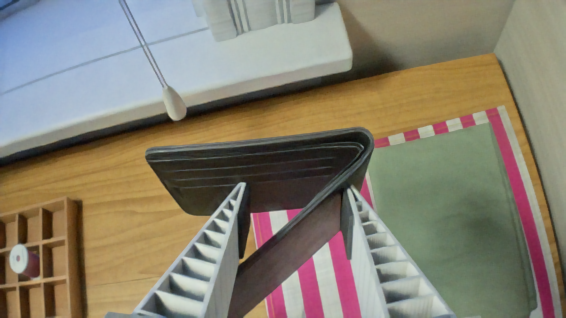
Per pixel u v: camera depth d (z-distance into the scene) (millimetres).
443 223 458
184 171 215
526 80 512
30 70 484
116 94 451
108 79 460
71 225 497
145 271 486
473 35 555
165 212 510
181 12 483
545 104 472
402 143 500
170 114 406
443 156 487
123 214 515
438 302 110
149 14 488
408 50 565
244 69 442
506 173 470
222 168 213
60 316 444
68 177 544
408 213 468
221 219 173
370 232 160
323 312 444
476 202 462
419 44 557
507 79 567
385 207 471
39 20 533
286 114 541
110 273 489
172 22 479
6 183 553
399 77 543
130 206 518
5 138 451
